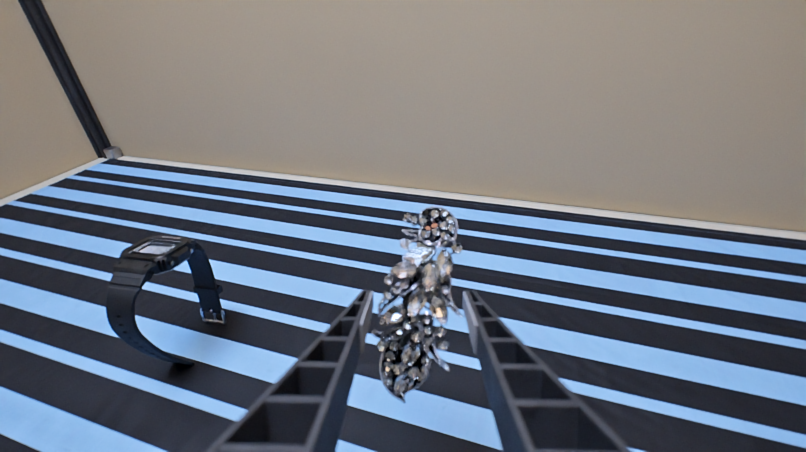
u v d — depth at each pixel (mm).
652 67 377
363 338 130
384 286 369
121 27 546
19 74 566
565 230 435
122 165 652
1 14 538
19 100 570
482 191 508
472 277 374
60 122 624
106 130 671
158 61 557
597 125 421
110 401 277
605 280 363
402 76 459
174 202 531
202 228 471
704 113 384
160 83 578
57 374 299
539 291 354
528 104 431
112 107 636
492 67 422
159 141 645
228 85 542
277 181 574
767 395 260
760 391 263
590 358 291
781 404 255
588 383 273
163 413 268
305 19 458
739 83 363
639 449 235
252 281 383
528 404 83
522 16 388
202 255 302
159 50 547
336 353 116
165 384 287
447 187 521
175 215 501
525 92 426
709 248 396
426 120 479
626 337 306
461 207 487
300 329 327
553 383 93
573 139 437
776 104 363
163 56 550
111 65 589
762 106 367
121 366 303
